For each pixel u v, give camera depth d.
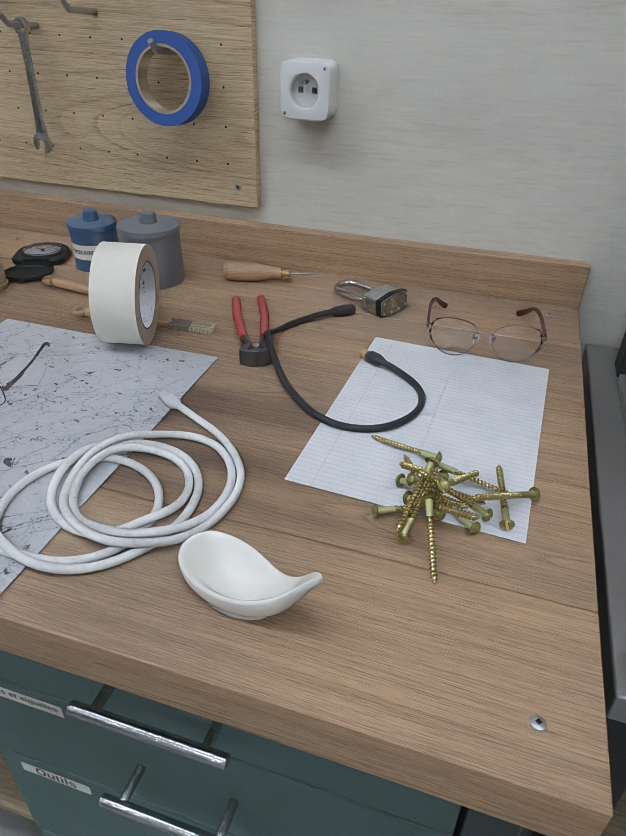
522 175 0.830
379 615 0.447
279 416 0.648
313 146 0.894
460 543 0.506
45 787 0.747
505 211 0.861
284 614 0.446
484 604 0.457
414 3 0.767
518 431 0.631
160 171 0.968
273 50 0.843
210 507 0.523
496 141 0.819
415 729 0.380
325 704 0.392
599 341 0.917
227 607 0.432
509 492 0.531
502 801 0.370
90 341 0.770
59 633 0.431
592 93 0.760
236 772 0.573
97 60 0.906
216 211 0.994
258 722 0.410
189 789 0.625
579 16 0.725
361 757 0.393
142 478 0.564
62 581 0.468
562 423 0.647
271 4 0.815
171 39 0.817
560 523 0.527
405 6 0.771
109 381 0.695
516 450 0.606
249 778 0.572
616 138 0.777
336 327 0.817
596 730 0.382
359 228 0.937
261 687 0.400
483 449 0.606
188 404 0.664
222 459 0.589
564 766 0.364
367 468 0.579
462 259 0.890
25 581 0.467
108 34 0.882
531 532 0.517
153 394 0.675
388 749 0.379
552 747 0.373
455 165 0.849
